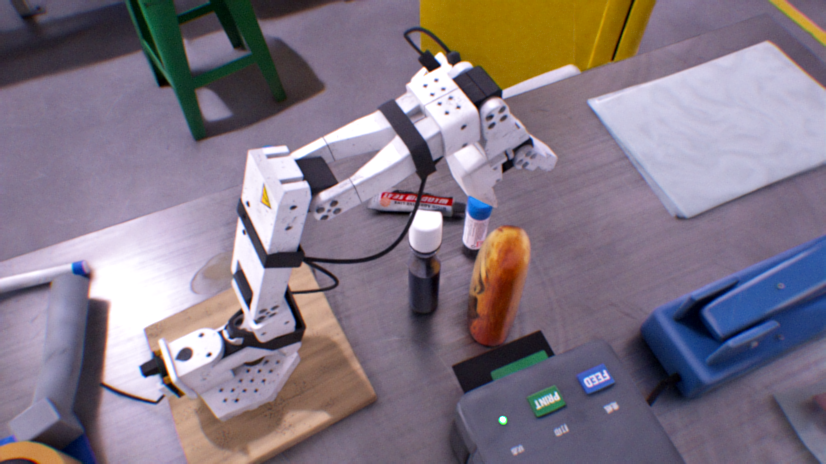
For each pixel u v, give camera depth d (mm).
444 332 602
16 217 1644
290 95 1902
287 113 1859
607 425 414
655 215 680
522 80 1649
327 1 2161
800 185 704
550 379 432
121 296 624
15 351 591
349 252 653
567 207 686
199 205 688
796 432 549
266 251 398
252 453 522
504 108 407
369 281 634
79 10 2129
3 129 1820
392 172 397
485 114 403
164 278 636
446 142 399
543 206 687
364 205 688
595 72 808
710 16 2113
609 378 430
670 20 2101
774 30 854
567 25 1471
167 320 591
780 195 696
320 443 543
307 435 540
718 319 506
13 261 647
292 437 530
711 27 2080
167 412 558
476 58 1620
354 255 651
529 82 850
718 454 538
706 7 2140
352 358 570
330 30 2074
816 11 2125
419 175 409
